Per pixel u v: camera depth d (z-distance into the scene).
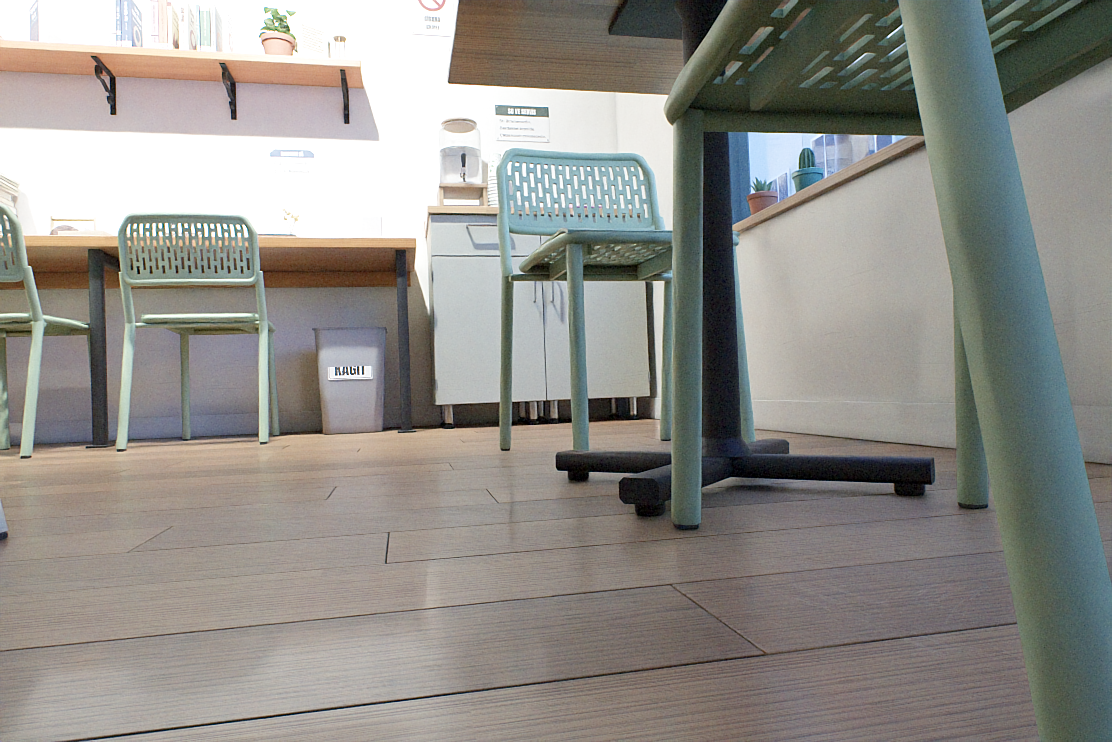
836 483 1.000
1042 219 1.196
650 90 1.369
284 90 3.167
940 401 1.437
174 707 0.348
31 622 0.494
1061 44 0.586
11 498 1.182
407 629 0.450
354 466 1.498
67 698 0.363
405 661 0.396
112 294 2.998
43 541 0.791
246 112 3.131
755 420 2.174
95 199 2.996
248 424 3.081
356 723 0.324
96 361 2.518
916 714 0.312
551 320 2.935
